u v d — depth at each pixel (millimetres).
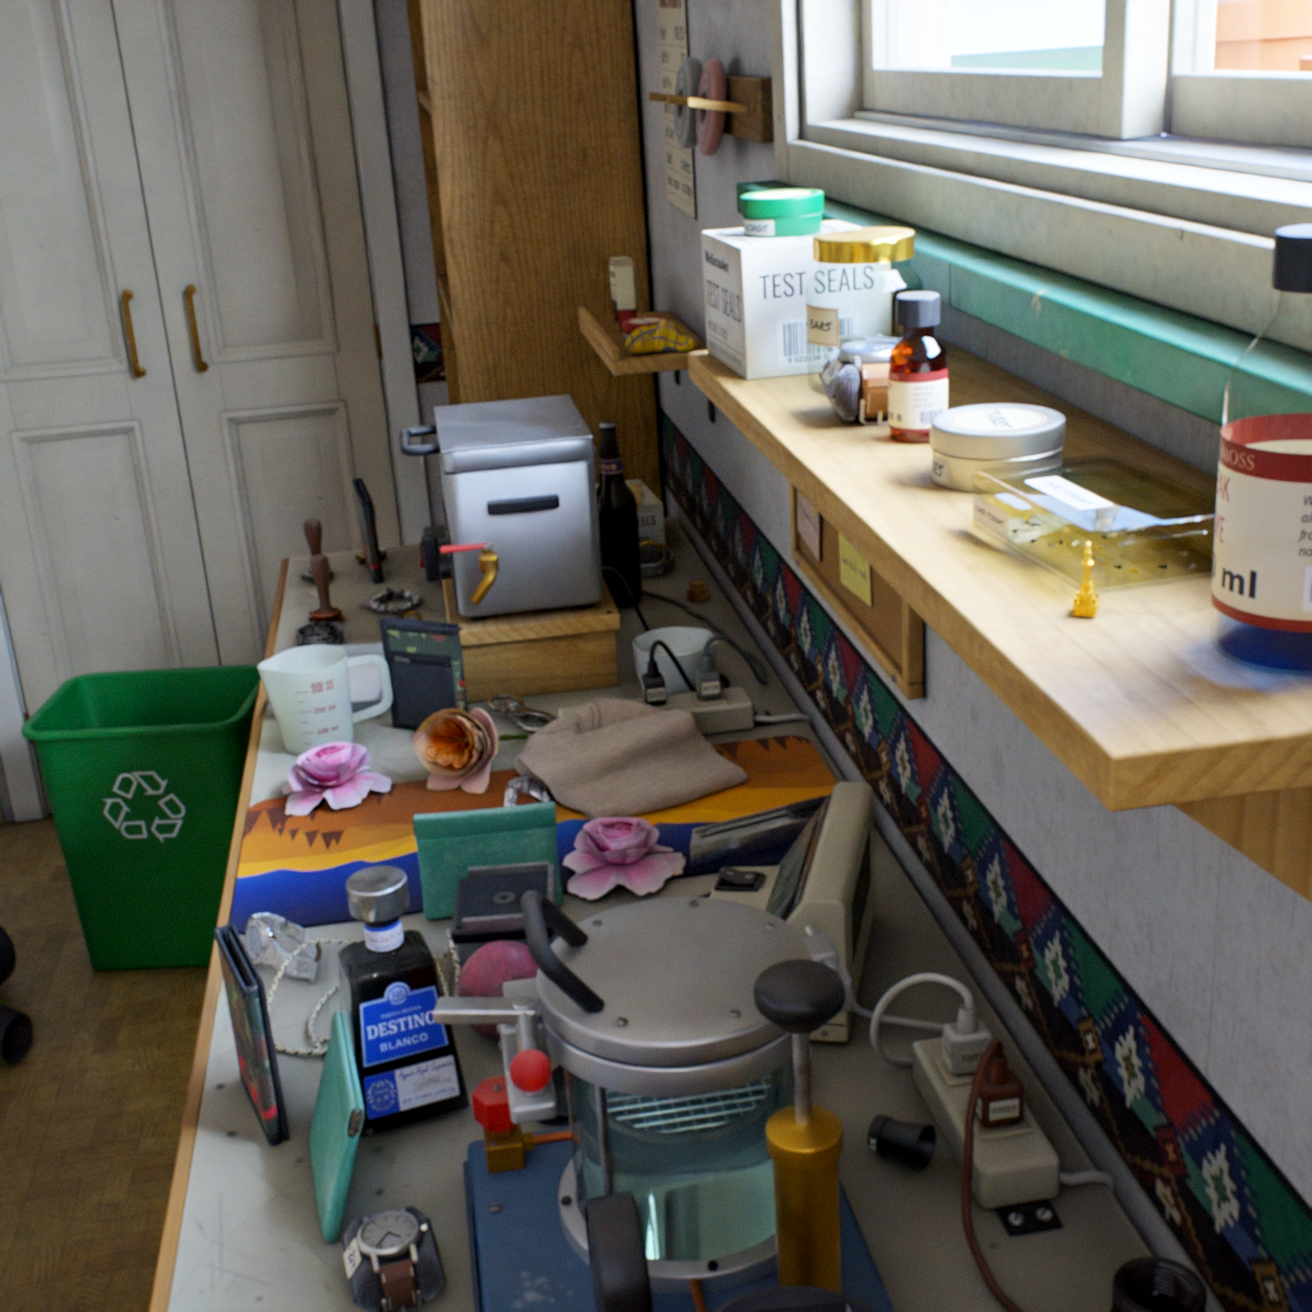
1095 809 1008
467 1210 1044
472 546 1790
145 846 2980
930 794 1356
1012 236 1005
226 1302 994
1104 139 1032
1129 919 975
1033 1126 1052
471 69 2370
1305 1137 793
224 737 2897
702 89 1784
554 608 1887
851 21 1494
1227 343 727
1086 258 901
